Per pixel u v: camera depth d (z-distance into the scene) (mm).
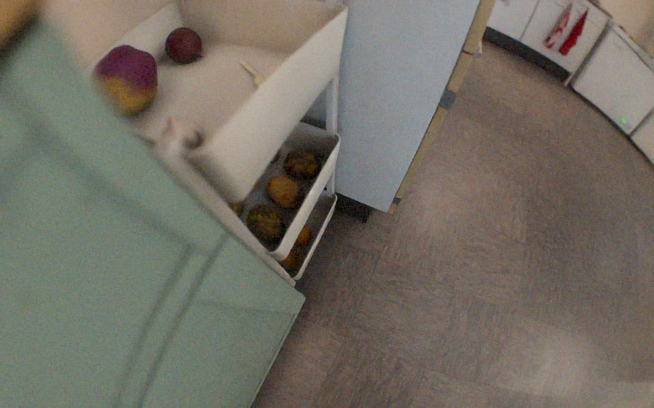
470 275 834
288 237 440
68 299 58
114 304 84
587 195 993
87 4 193
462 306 785
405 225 924
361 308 794
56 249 52
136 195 81
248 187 251
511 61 1544
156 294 114
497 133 1153
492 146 1110
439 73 325
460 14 235
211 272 158
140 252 95
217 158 178
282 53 373
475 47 264
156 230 102
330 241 898
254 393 541
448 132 1138
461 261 859
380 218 937
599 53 1011
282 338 613
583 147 1161
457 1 222
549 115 1268
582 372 590
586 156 1127
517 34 1434
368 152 570
